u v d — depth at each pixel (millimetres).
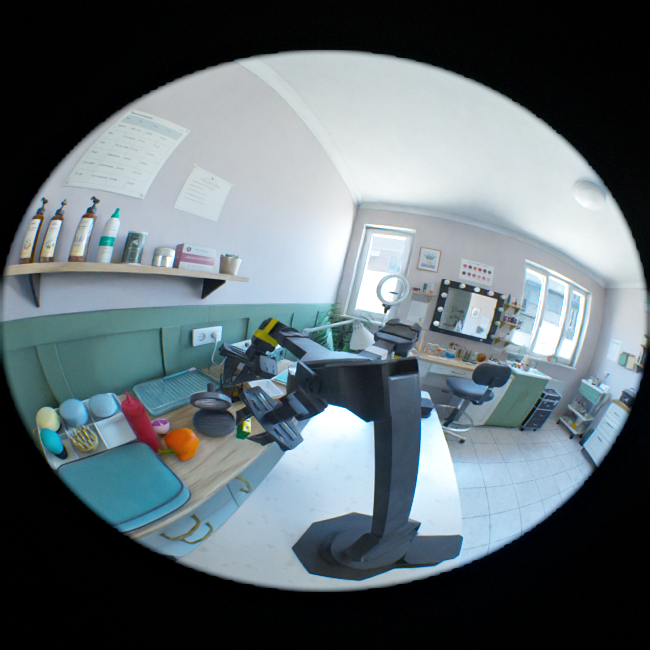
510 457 791
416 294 1961
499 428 1314
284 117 479
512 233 1374
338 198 1471
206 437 357
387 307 1726
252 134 446
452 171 888
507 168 520
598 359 728
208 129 279
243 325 954
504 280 1554
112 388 350
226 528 108
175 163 302
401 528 82
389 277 1593
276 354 905
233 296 831
